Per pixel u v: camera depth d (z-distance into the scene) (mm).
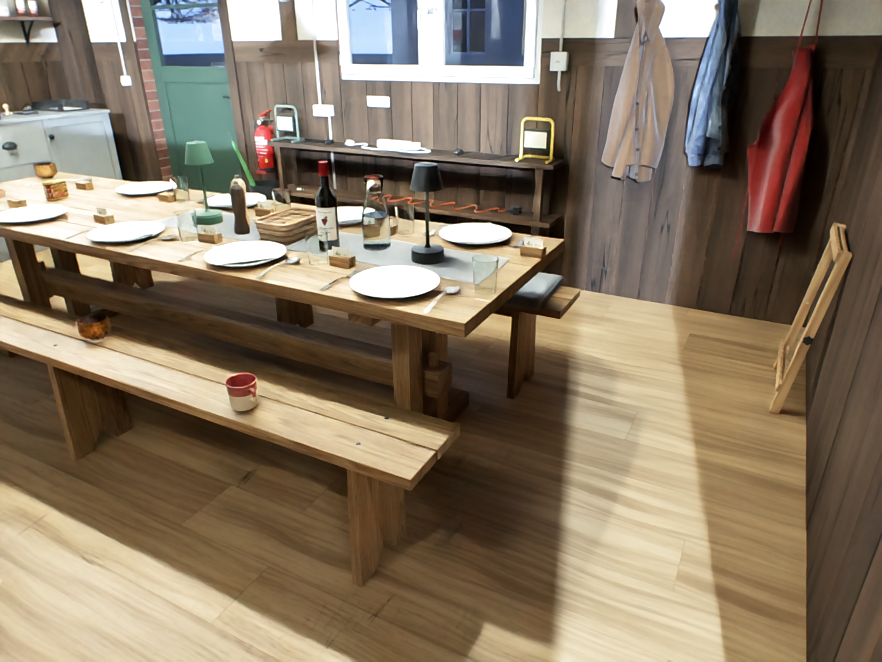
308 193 4346
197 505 2129
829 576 1524
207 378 1992
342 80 4159
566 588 1797
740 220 3345
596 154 3567
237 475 2274
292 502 2139
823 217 3160
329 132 4339
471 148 3910
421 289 1842
